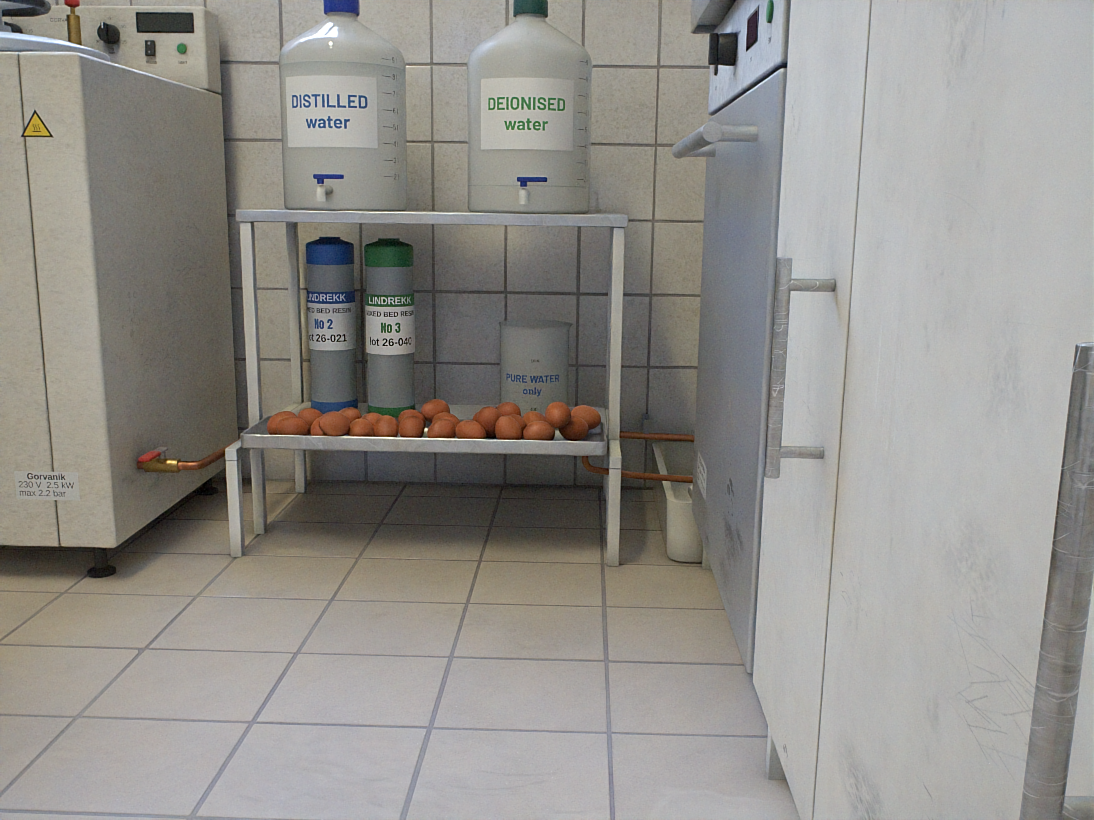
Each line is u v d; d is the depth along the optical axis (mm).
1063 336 390
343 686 1273
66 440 1548
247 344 1778
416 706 1225
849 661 690
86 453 1551
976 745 467
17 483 1563
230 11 2007
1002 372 447
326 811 1012
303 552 1754
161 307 1735
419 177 2060
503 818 1004
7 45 1541
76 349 1519
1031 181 421
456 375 2139
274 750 1122
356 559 1727
